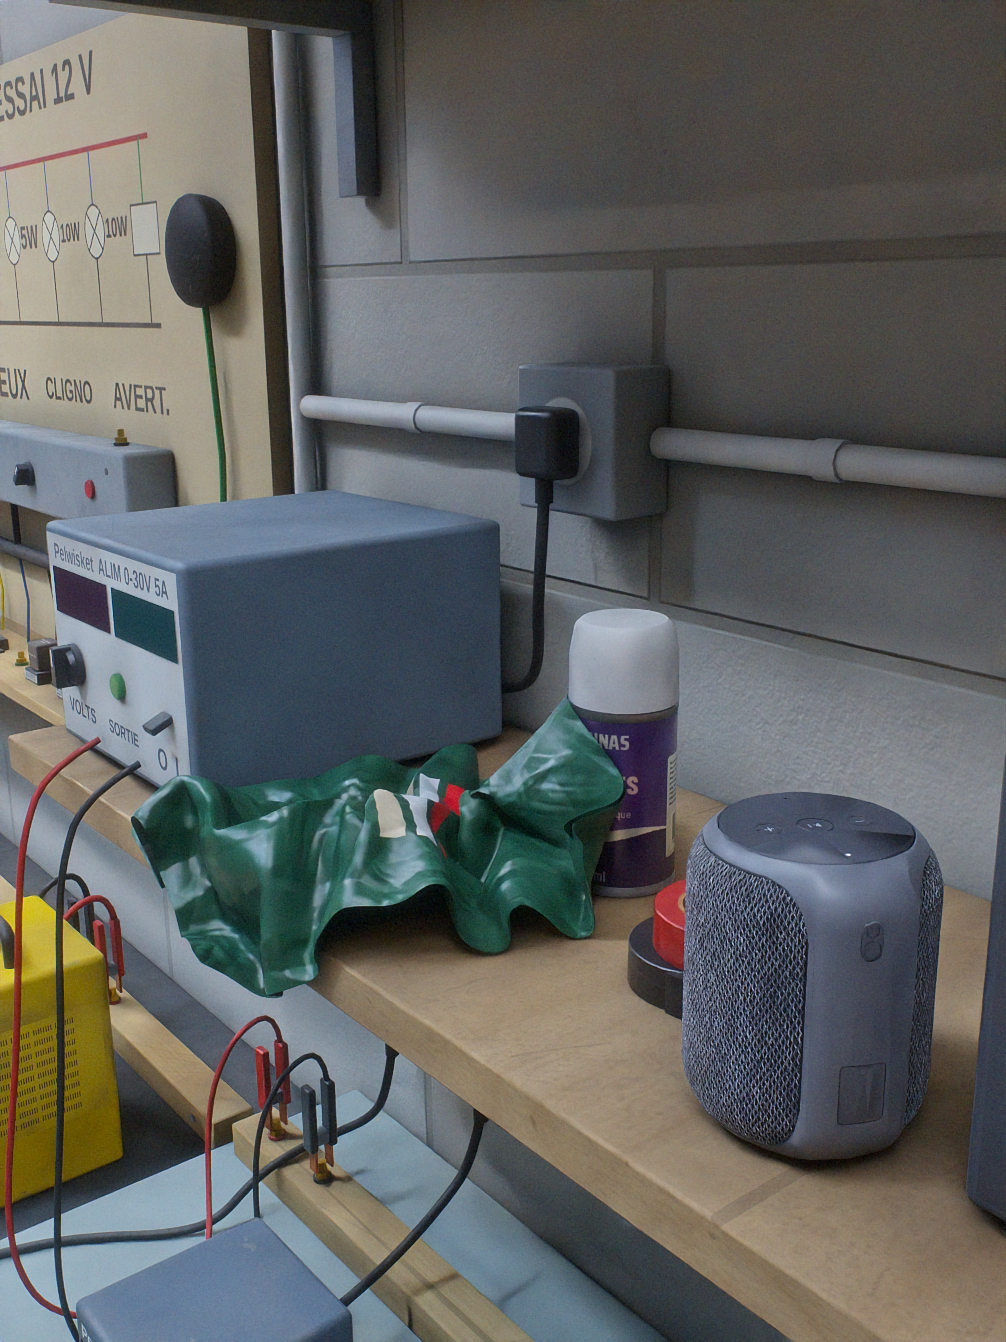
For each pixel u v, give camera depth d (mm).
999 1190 416
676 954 553
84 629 846
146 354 1251
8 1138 873
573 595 865
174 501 1250
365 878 595
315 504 927
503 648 932
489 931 623
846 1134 442
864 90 637
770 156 686
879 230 644
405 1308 922
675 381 764
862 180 646
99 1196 1145
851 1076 436
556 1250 1000
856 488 679
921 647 665
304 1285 847
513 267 856
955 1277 406
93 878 1671
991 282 603
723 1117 463
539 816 656
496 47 834
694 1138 474
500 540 914
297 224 1022
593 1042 536
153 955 1555
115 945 1385
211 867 643
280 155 1011
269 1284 848
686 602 787
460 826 670
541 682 906
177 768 769
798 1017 436
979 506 627
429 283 928
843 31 641
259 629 759
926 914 439
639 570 813
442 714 853
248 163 1050
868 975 427
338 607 788
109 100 1221
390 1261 905
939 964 594
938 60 605
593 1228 966
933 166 616
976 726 648
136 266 1236
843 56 643
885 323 650
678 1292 902
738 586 753
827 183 662
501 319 874
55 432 1413
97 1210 1050
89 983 1137
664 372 759
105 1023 1154
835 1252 417
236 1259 870
